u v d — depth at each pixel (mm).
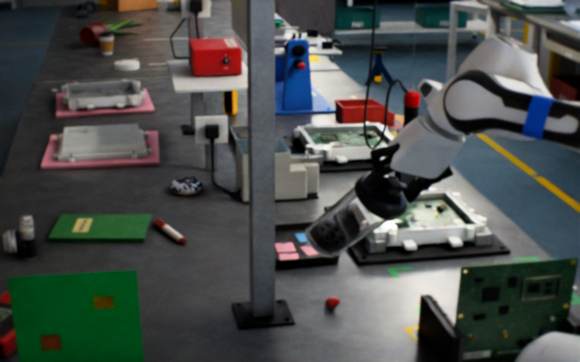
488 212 2236
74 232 2079
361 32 8133
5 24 9841
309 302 1775
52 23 9845
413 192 1568
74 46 4310
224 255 1989
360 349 1599
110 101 3131
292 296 1800
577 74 6259
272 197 1618
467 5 6248
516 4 5530
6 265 1928
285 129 2934
